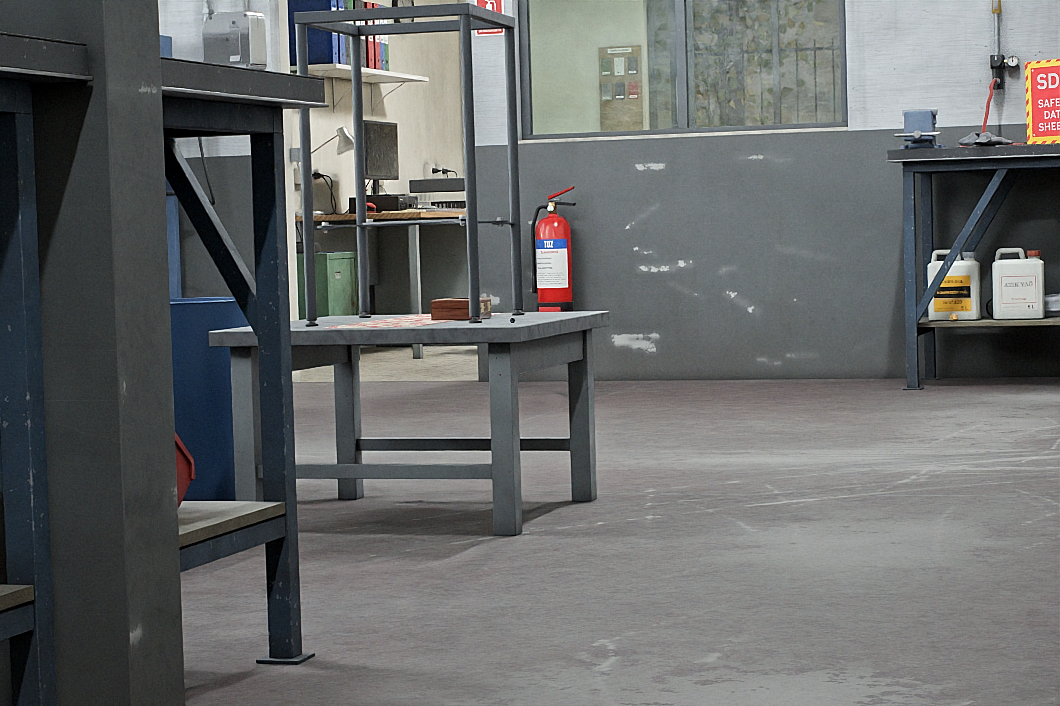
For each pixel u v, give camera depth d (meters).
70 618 2.882
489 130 9.756
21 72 2.656
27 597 2.765
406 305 12.906
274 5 10.069
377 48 12.433
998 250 8.735
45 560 2.803
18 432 2.775
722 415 7.807
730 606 3.968
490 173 9.766
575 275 9.683
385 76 12.602
